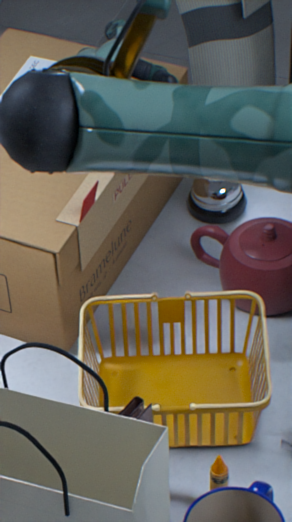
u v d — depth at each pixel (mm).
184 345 1347
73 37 3288
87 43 3268
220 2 1705
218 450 1289
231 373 1344
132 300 1316
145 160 725
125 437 1061
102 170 744
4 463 1152
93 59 809
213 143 703
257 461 1276
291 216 1481
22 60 1473
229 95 705
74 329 1384
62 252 1285
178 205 1512
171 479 1274
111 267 1424
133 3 3351
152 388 1343
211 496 1140
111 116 721
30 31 3325
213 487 1207
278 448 1283
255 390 1288
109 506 993
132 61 794
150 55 3209
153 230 1490
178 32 3255
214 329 1388
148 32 779
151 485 1042
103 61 808
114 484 1113
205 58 1765
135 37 784
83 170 748
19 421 1100
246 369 1338
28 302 1354
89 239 1329
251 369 1317
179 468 1281
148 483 1034
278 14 3256
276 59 3147
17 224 1307
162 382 1346
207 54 1760
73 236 1297
